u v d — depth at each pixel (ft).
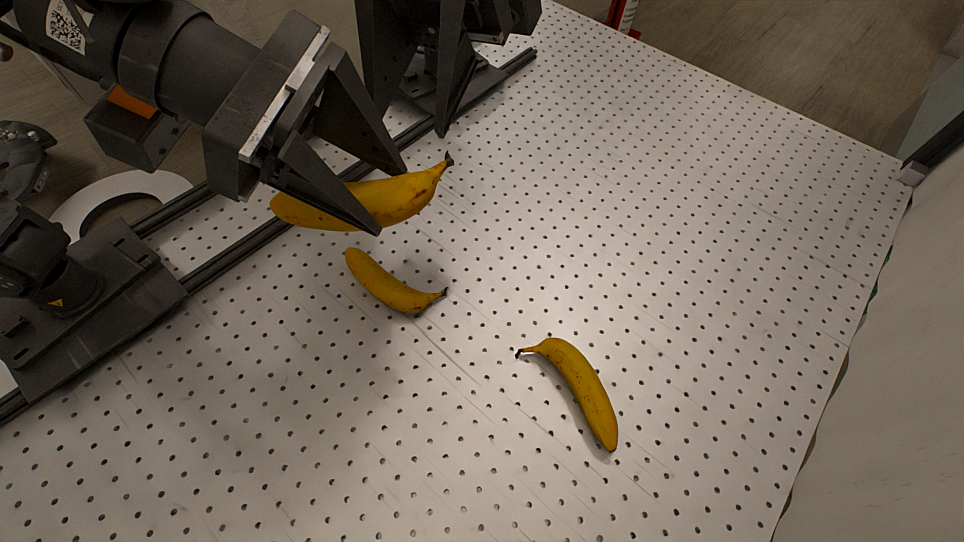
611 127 2.678
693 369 1.845
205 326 1.858
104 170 5.572
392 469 1.587
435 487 1.561
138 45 0.705
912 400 1.365
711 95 2.898
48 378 1.628
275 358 1.795
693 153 2.580
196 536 1.452
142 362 1.762
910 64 7.721
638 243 2.198
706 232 2.256
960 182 2.037
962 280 1.536
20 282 1.447
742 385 1.816
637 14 8.269
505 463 1.614
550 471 1.605
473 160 2.471
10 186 4.780
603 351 1.872
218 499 1.512
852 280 2.129
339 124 0.975
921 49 8.012
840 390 1.790
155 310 1.796
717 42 7.849
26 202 5.242
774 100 6.977
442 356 1.829
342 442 1.630
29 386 1.609
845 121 6.759
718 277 2.106
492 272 2.067
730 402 1.774
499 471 1.598
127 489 1.517
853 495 1.329
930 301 1.617
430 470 1.590
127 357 1.771
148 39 0.707
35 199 5.272
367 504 1.523
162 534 1.451
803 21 8.389
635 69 3.024
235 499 1.514
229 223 2.159
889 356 1.662
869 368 1.723
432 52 2.539
